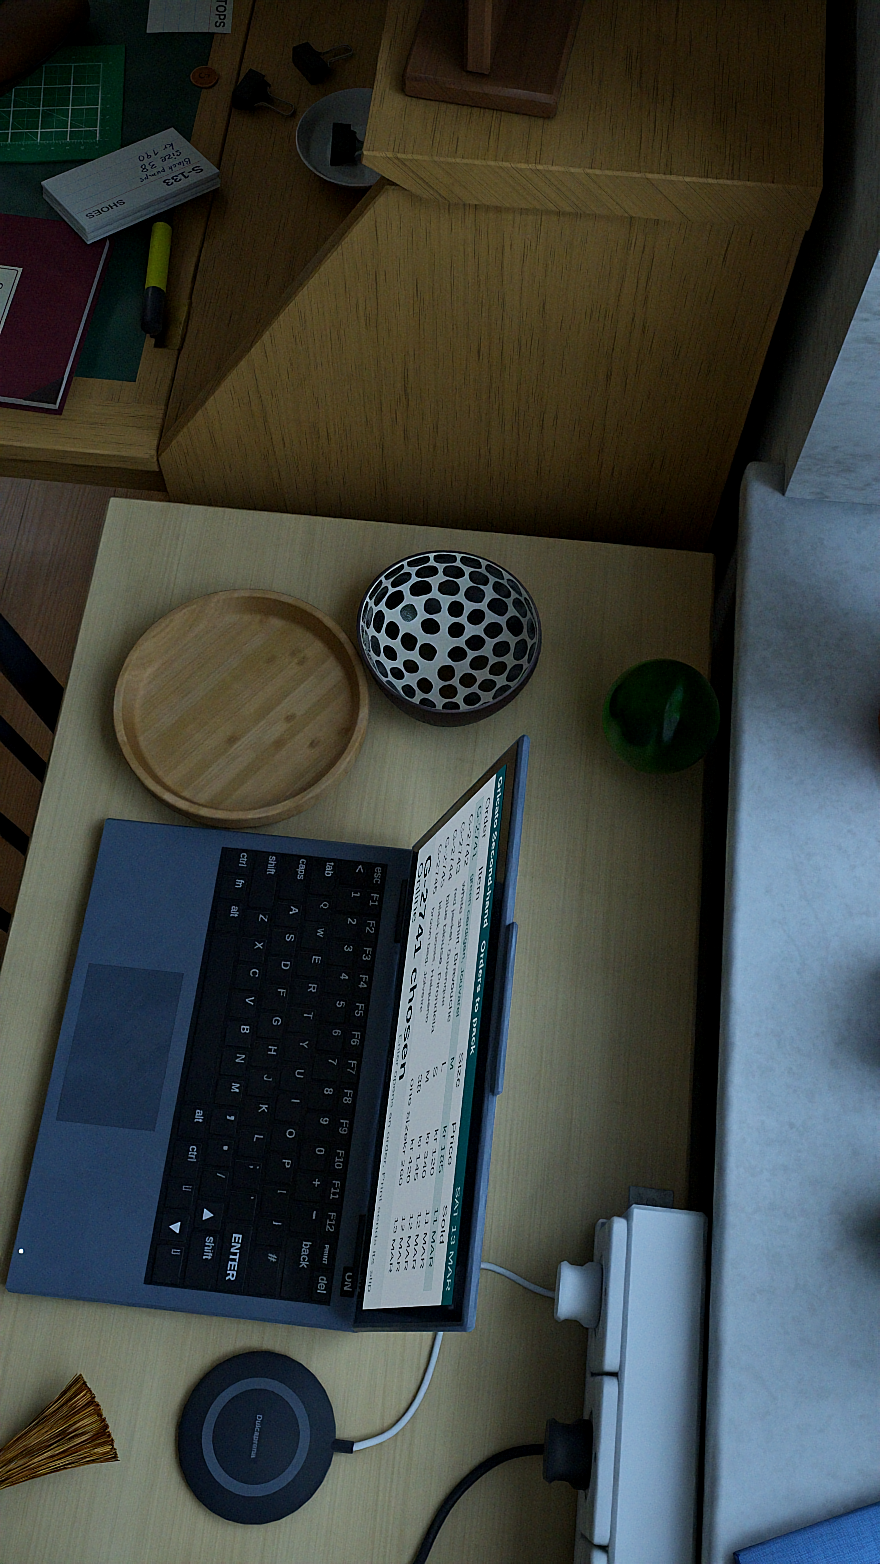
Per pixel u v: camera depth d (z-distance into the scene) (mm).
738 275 894
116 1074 938
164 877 989
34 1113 946
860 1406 753
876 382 851
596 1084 951
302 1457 860
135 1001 957
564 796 1029
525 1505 858
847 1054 822
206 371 1176
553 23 843
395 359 1002
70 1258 896
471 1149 730
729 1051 825
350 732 1021
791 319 1009
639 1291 804
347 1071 937
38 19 1266
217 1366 881
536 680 1064
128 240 1227
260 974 962
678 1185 927
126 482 1218
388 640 1059
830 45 969
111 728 1050
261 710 1036
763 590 937
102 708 1056
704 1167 1010
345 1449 863
